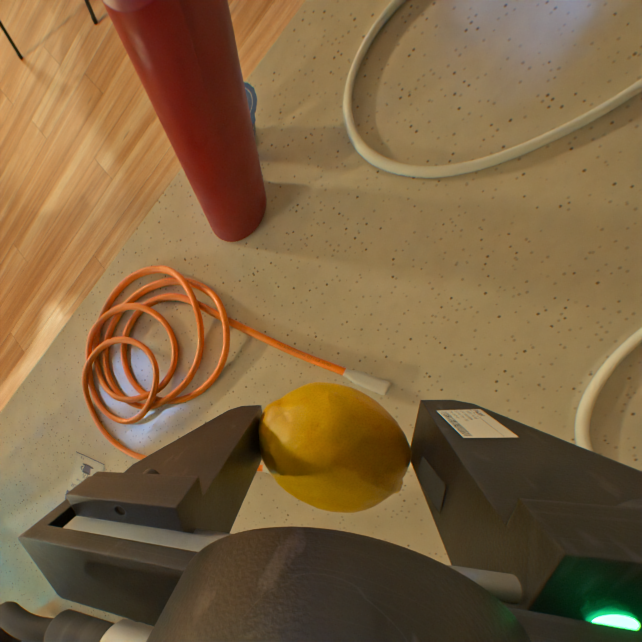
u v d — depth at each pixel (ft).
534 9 0.624
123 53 3.916
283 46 0.786
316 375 0.828
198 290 0.921
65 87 4.254
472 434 0.266
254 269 0.859
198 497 0.238
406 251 0.734
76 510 0.251
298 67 0.778
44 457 1.196
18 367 5.021
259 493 0.911
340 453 0.332
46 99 4.379
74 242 4.428
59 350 1.124
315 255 0.803
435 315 0.725
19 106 4.554
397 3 0.685
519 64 0.638
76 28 4.116
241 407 0.436
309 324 0.823
